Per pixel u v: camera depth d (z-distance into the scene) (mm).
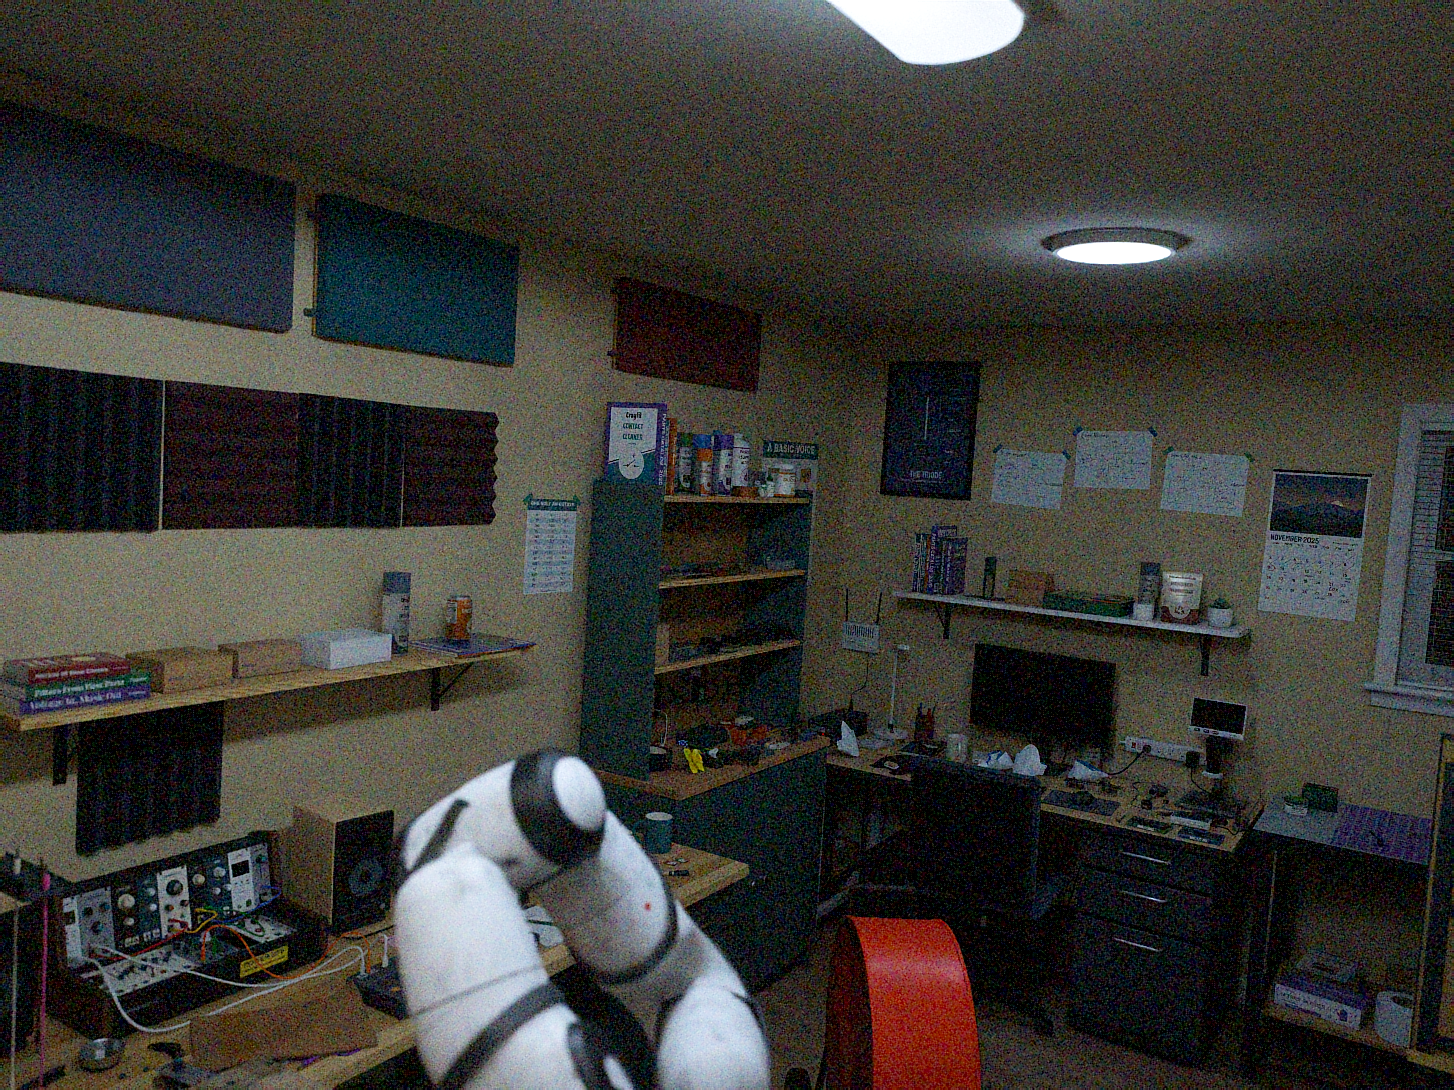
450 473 2979
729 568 3793
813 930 4149
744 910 3714
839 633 4967
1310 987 3610
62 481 2170
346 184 2657
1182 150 2072
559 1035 878
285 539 2606
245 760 2573
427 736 3025
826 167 2324
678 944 1116
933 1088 2412
